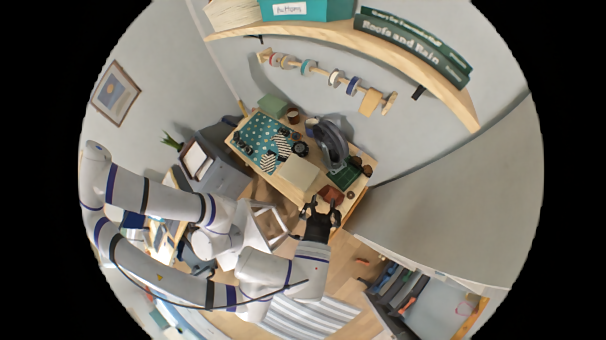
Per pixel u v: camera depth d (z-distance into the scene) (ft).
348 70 1.254
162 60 1.002
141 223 1.717
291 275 0.793
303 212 1.332
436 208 0.891
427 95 0.849
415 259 0.741
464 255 0.323
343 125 2.251
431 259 0.583
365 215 2.678
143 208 0.514
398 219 1.448
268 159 2.373
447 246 0.517
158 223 2.360
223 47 1.855
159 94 1.564
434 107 0.880
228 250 1.820
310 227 1.186
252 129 2.602
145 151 1.885
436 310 0.888
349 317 3.298
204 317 2.654
